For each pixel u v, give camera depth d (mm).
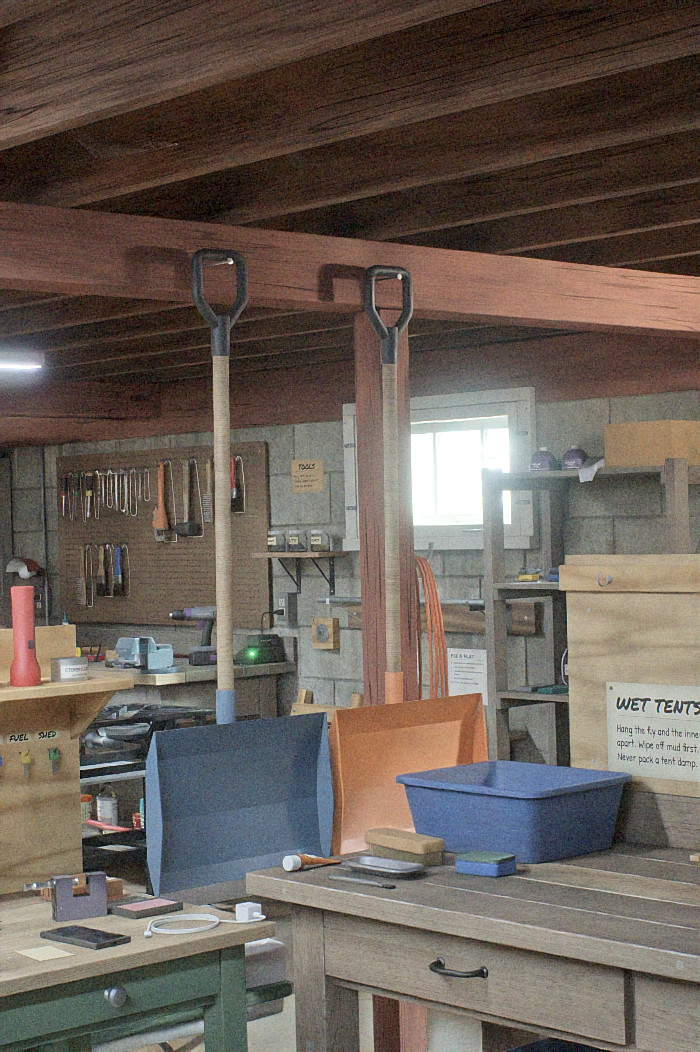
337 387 7318
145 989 3156
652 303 4797
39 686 3485
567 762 6461
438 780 3745
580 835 3525
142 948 3120
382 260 4152
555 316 4541
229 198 3811
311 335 6682
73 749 3726
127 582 8322
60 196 3542
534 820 3436
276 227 4326
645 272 4780
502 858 3349
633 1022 2895
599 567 3684
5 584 8983
